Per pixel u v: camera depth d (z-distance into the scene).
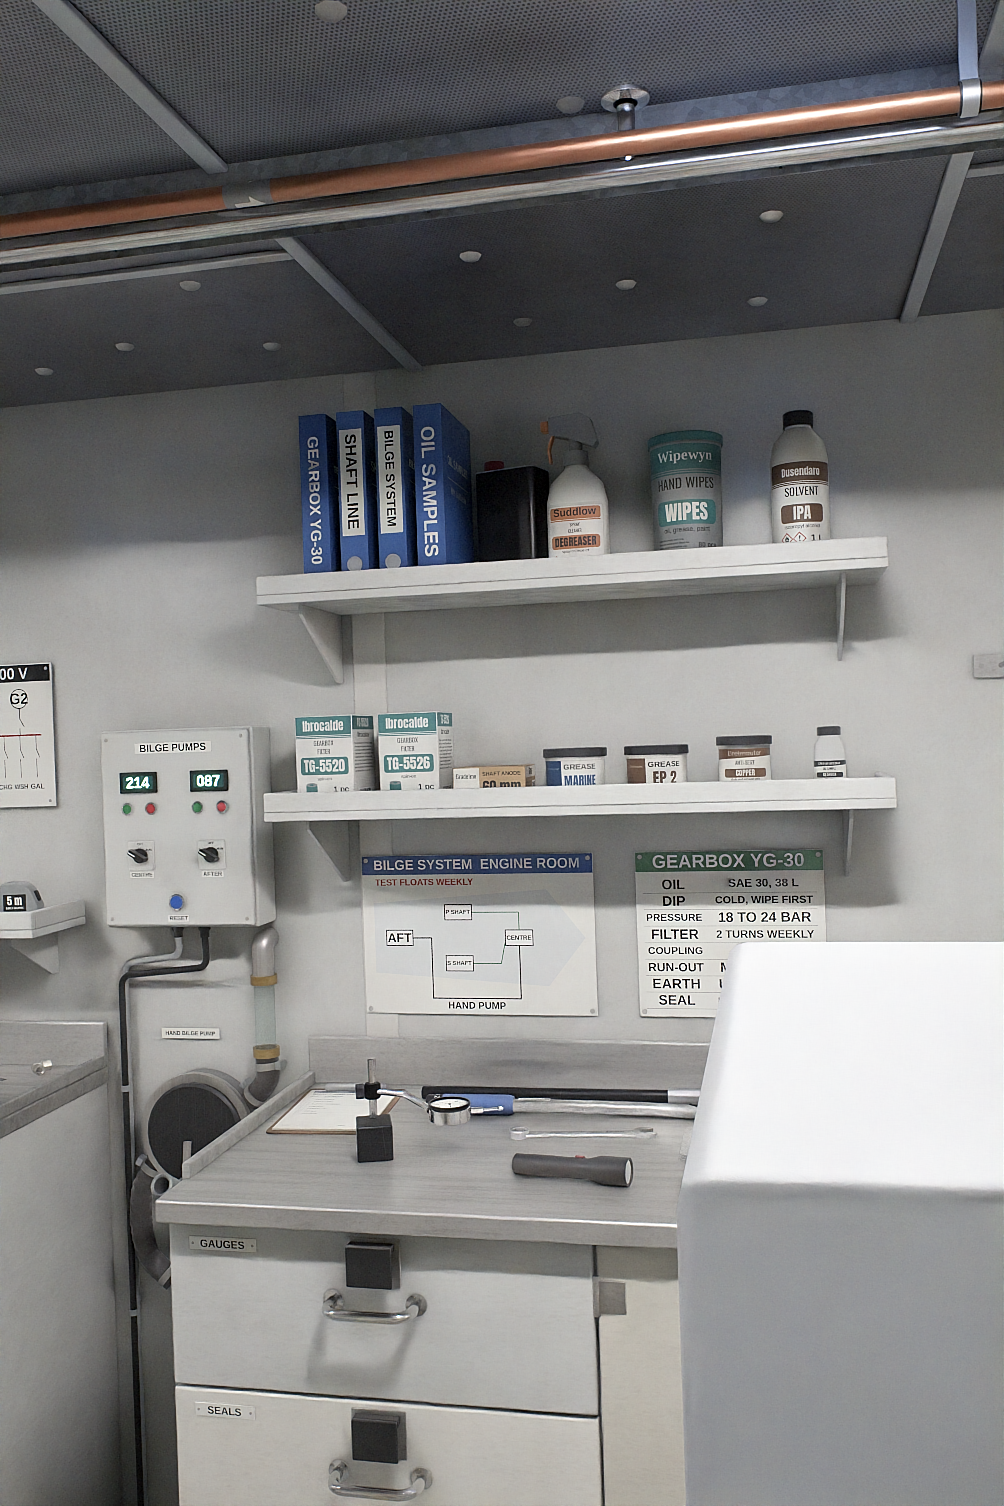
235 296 1.803
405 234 1.604
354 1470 1.628
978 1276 0.109
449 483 1.989
